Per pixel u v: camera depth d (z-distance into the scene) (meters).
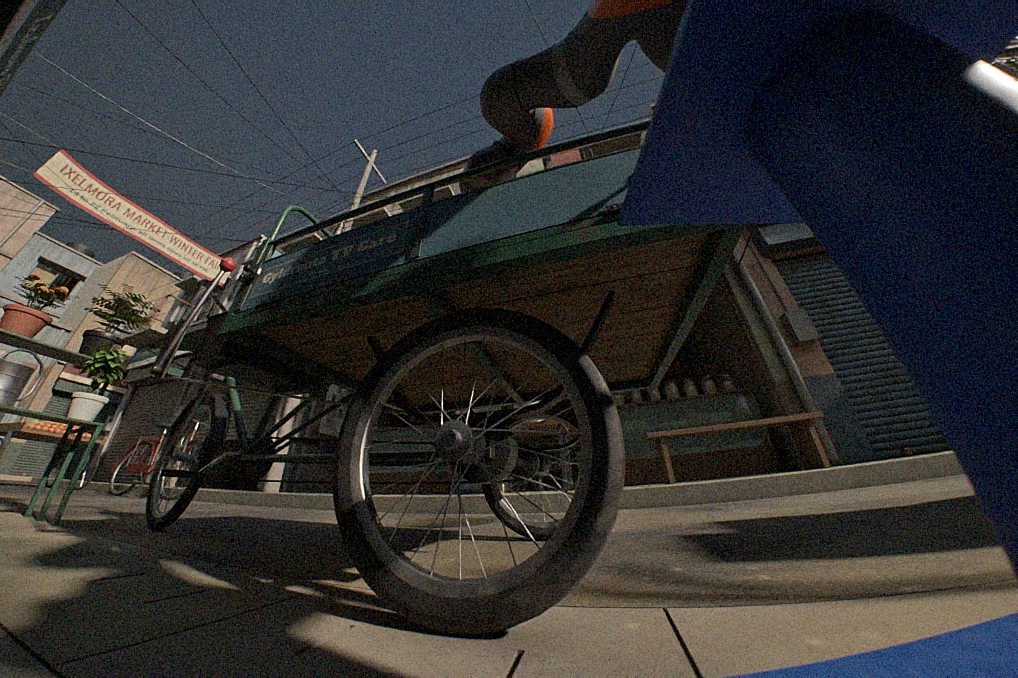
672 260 0.573
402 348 0.575
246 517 1.746
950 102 0.133
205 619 0.357
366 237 0.683
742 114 0.263
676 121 0.272
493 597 0.354
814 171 0.204
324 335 0.801
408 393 1.290
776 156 0.240
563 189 0.558
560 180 0.572
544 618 0.394
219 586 0.492
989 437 0.119
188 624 0.337
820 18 0.192
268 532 1.183
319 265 0.693
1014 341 0.108
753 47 0.214
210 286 0.795
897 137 0.152
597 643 0.317
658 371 1.043
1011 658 0.158
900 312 0.160
